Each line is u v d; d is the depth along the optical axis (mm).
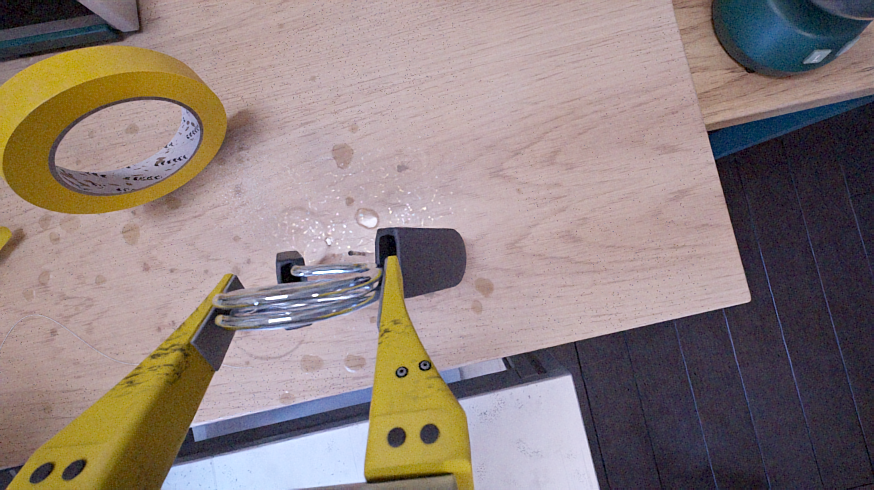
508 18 289
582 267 278
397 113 285
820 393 1048
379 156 284
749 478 1038
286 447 309
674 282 277
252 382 276
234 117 286
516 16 289
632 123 283
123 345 278
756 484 1037
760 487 1036
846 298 1061
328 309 112
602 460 1052
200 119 244
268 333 277
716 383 1052
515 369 359
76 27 282
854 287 1063
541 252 279
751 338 1058
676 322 1063
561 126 284
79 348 278
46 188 203
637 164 282
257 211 282
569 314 276
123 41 291
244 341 277
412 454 83
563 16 288
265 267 280
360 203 282
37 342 279
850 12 286
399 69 287
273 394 275
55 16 282
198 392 119
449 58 287
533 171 282
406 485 84
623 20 288
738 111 334
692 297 276
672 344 1059
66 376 277
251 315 110
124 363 277
